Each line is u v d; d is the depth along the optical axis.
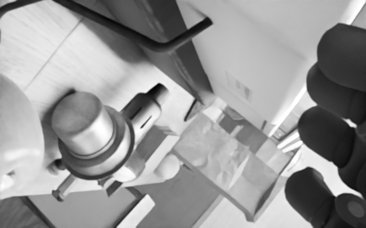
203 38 0.278
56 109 0.401
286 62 0.189
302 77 0.196
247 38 0.202
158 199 2.561
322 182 0.126
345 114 0.102
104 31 0.397
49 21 0.310
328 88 0.102
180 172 2.581
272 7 0.172
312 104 2.547
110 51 0.436
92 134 0.387
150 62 0.557
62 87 0.397
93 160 0.410
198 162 1.049
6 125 0.217
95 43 0.397
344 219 0.112
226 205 2.486
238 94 0.380
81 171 0.417
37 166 0.247
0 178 0.230
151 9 0.221
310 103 2.551
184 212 2.516
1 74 0.246
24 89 0.344
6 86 0.235
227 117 2.616
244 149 1.053
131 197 1.558
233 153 1.053
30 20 0.289
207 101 0.529
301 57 0.169
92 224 1.507
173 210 2.530
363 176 0.106
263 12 0.172
